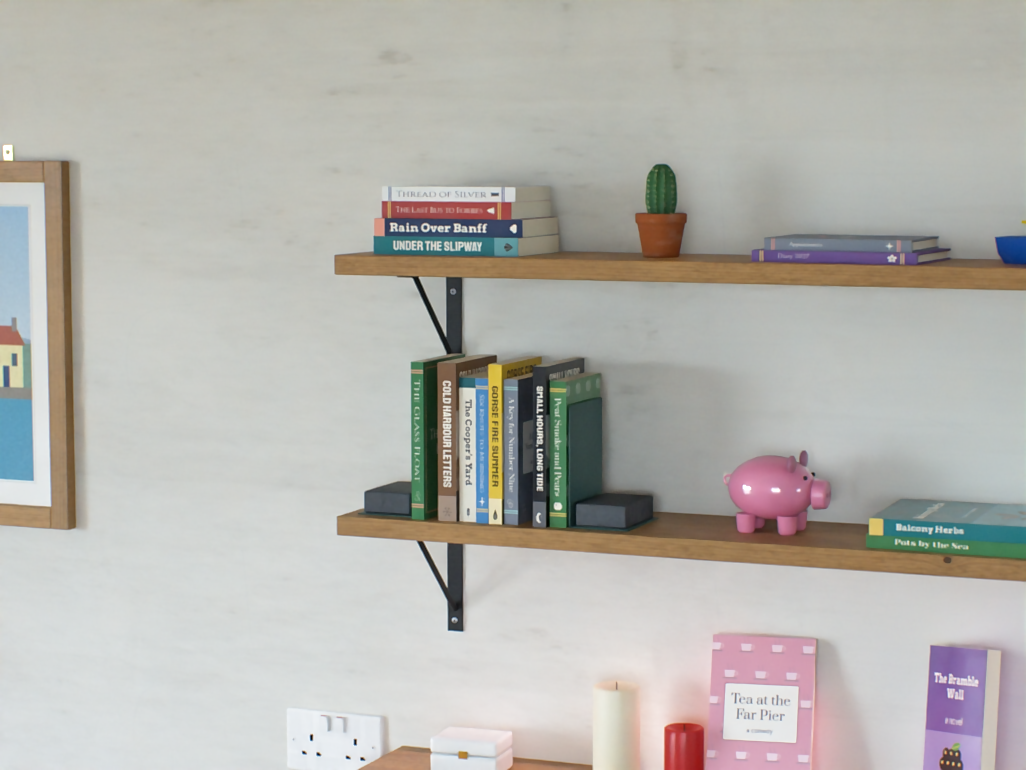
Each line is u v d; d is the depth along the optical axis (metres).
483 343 3.219
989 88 2.930
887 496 3.026
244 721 3.415
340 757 3.350
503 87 3.174
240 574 3.395
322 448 3.326
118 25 3.388
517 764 3.218
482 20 3.176
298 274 3.315
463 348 3.231
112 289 3.432
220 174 3.348
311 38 3.274
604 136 3.126
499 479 3.037
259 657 3.396
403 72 3.227
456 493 3.061
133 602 3.467
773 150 3.041
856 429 3.034
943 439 2.992
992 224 2.944
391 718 3.324
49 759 3.549
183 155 3.367
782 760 3.043
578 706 3.215
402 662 3.310
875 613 3.047
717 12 3.052
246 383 3.362
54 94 3.439
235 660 3.411
